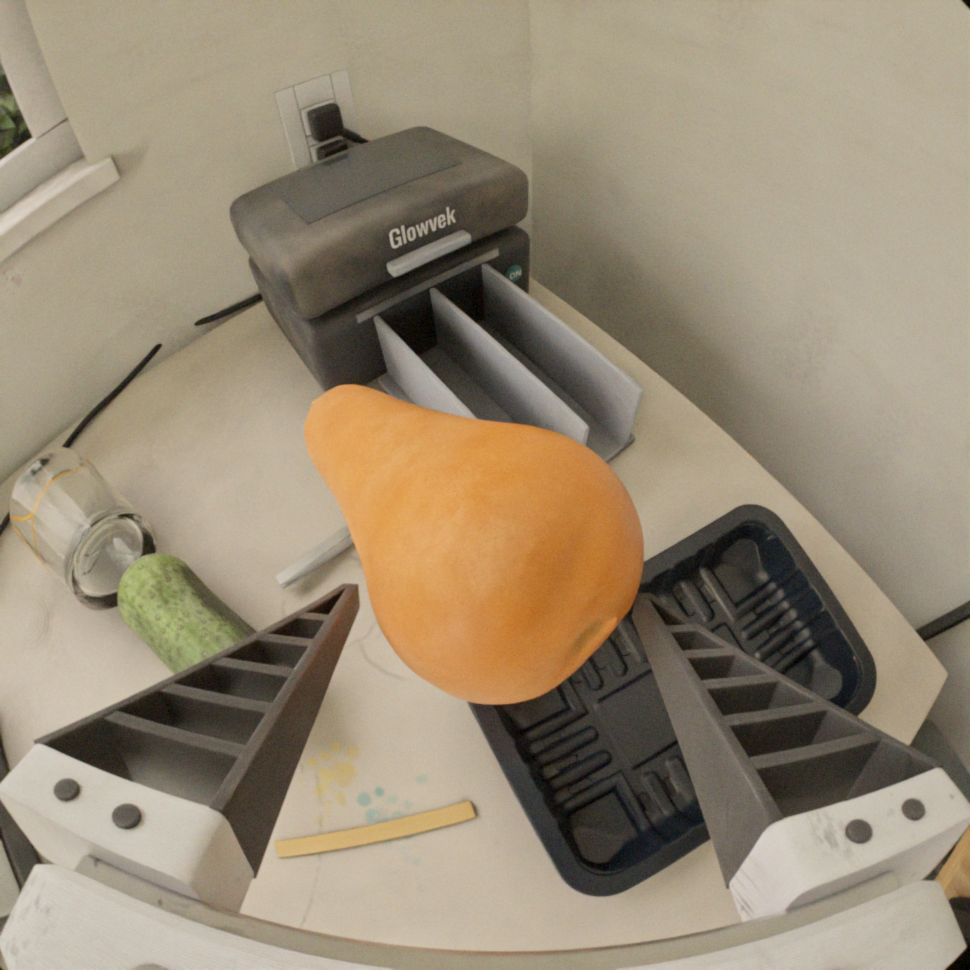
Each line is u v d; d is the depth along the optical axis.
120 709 0.065
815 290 0.347
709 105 0.319
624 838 0.213
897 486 0.362
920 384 0.297
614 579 0.101
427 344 0.382
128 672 0.273
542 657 0.098
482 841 0.220
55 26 0.166
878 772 0.057
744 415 0.506
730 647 0.095
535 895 0.202
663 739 0.237
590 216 0.531
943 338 0.259
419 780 0.239
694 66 0.301
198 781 0.064
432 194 0.297
